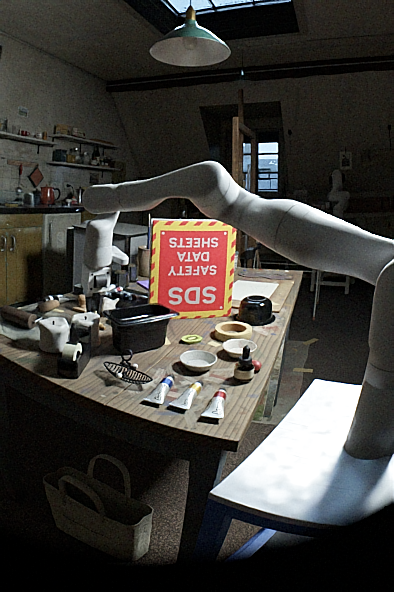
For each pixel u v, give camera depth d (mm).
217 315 968
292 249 486
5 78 3242
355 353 1725
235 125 1955
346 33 2892
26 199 2995
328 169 4249
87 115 4409
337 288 3246
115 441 1044
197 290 979
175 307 960
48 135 3734
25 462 798
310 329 2264
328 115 3893
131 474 826
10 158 3233
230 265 1006
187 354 682
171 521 557
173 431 421
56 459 862
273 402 1229
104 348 726
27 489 638
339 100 3748
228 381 578
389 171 3910
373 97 3561
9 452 635
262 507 214
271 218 531
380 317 341
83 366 605
